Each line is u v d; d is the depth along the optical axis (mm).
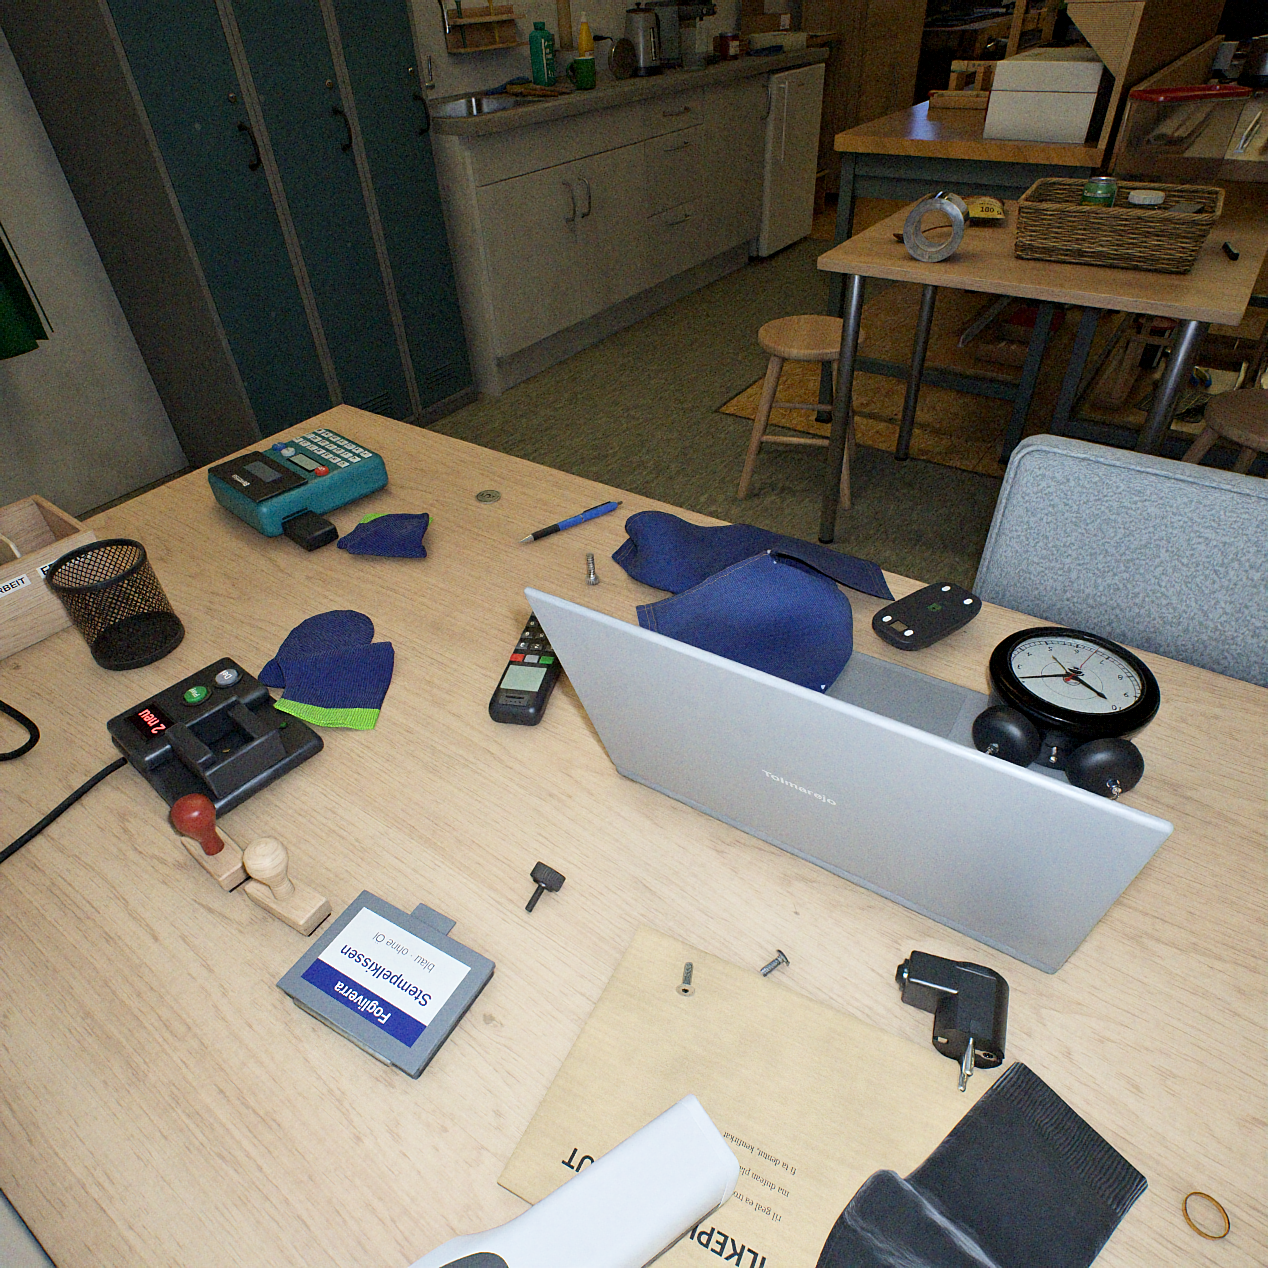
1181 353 1536
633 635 435
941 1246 370
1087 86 1978
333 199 2352
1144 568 725
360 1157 448
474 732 698
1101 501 723
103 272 2377
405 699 734
